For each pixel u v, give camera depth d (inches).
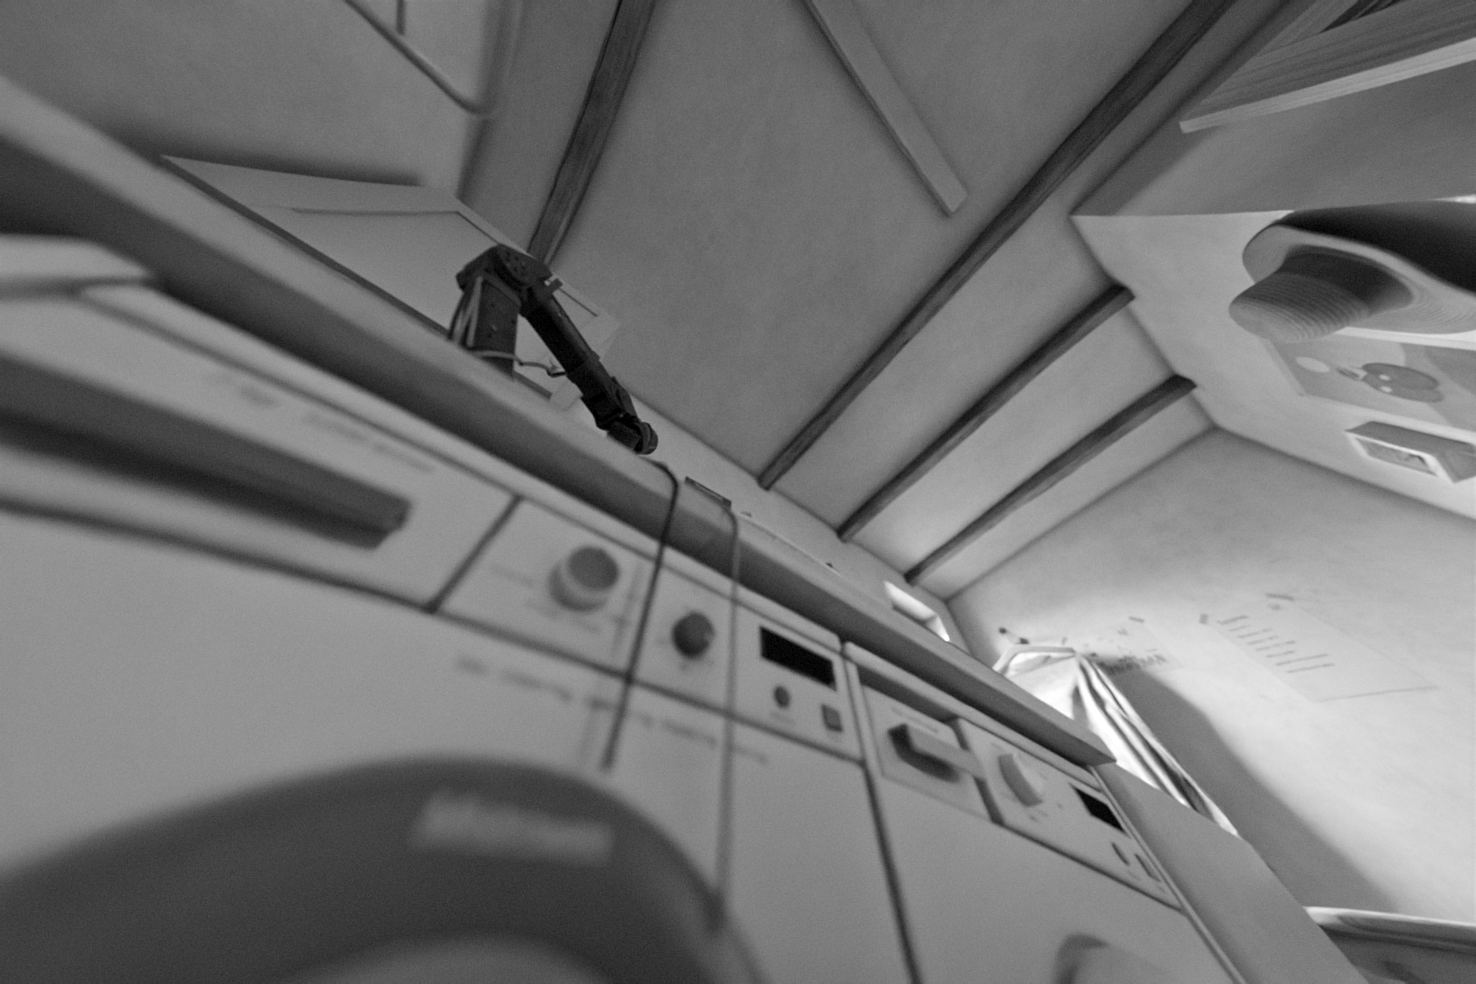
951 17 48.96
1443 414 46.93
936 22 48.99
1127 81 52.16
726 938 7.58
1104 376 72.79
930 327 65.80
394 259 34.32
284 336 11.35
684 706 11.66
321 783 6.08
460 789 6.55
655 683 11.47
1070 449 79.88
